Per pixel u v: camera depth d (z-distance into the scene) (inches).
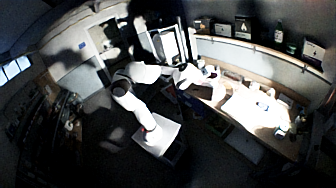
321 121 13.06
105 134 77.60
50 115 53.54
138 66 23.22
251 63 37.92
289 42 20.31
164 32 57.02
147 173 50.19
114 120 88.49
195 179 43.35
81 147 61.29
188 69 25.56
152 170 51.37
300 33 15.32
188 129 68.38
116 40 208.86
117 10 106.40
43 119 48.57
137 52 148.42
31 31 27.77
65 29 73.73
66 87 103.76
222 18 37.30
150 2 124.15
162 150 35.13
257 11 24.17
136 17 124.78
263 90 34.22
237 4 28.34
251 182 32.54
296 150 14.27
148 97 99.16
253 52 34.45
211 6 37.40
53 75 86.65
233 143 47.54
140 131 43.37
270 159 36.83
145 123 30.18
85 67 112.86
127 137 72.44
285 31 19.74
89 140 74.39
